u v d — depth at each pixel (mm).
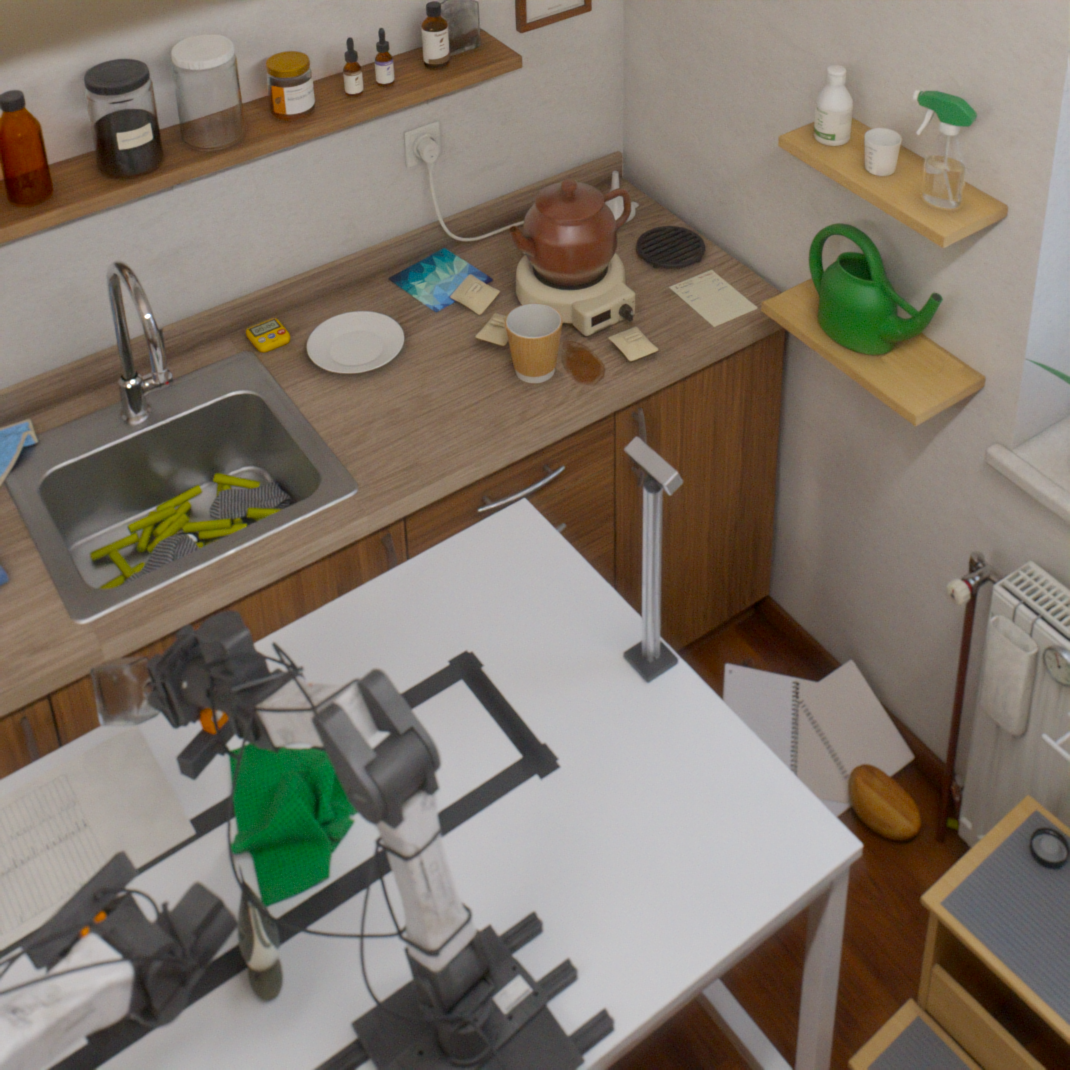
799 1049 2163
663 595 3016
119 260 2450
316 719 1615
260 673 1841
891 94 2552
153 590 2275
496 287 2952
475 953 1681
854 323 2576
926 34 2445
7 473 2498
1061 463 2497
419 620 2306
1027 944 2155
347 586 2482
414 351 2779
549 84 3131
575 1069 1702
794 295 2749
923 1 2431
